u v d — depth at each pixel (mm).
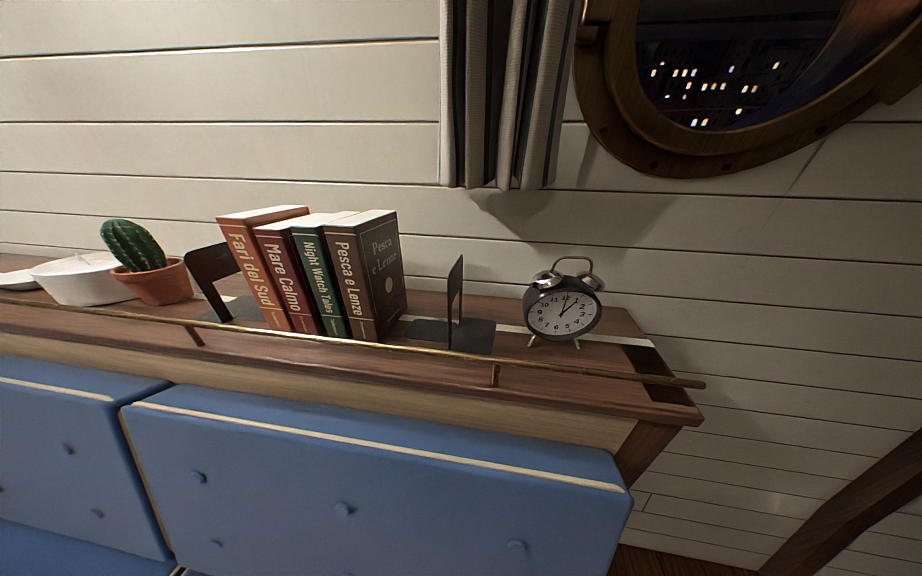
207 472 392
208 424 363
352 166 454
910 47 267
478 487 317
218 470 387
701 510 756
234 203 534
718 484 709
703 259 445
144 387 435
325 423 370
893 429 554
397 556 379
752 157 356
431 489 330
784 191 377
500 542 338
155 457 402
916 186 349
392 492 343
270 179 492
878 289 426
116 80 435
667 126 334
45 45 422
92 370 470
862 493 615
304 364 353
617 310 497
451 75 271
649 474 735
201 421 365
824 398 547
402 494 341
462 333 419
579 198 426
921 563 703
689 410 296
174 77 419
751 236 416
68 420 410
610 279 490
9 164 569
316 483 361
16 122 509
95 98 458
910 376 492
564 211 440
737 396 579
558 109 303
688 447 668
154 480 420
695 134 335
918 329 447
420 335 412
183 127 462
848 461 608
